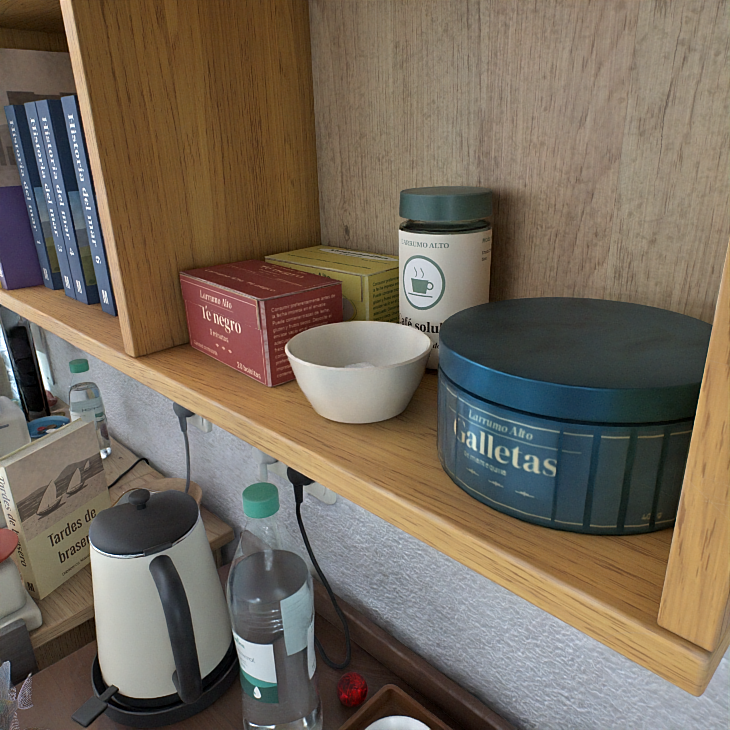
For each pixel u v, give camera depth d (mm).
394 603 743
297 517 793
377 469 338
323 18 553
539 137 437
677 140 375
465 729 661
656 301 410
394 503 314
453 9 458
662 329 321
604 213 419
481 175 480
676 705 497
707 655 215
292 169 592
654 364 275
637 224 405
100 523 665
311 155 605
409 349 430
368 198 575
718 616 209
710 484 199
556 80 418
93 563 651
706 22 348
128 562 628
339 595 831
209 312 495
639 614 233
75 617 816
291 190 597
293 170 593
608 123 401
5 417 949
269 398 434
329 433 380
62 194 657
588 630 246
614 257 422
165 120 492
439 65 480
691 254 387
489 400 283
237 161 547
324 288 460
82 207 627
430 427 384
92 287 693
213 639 702
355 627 764
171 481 1031
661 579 251
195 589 673
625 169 401
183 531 653
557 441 266
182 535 655
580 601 245
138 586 636
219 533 967
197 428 1011
